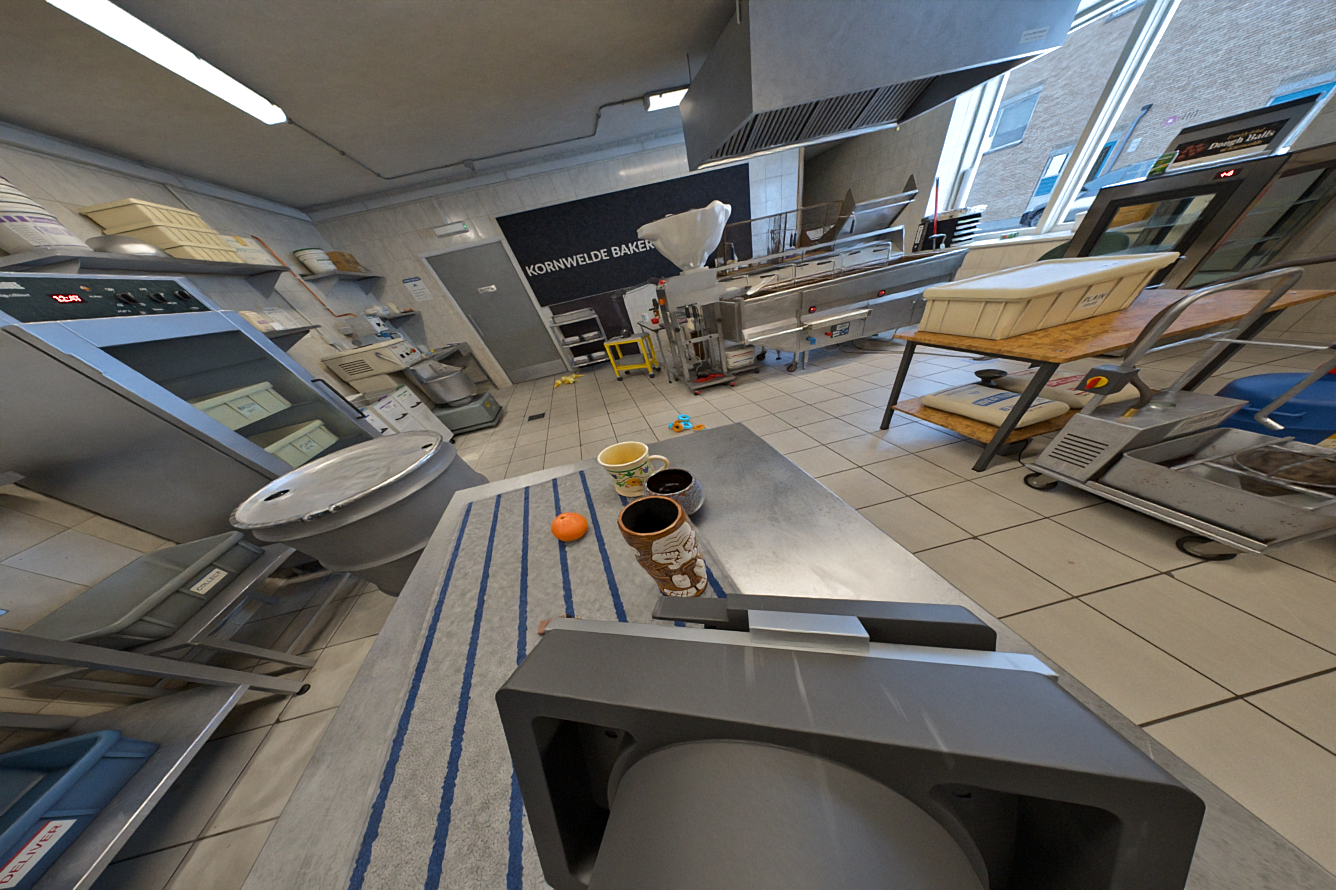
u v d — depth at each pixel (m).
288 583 1.794
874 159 3.679
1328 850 0.564
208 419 1.197
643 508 0.329
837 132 2.625
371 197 3.273
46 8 1.135
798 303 2.599
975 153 3.122
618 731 0.075
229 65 1.509
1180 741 0.699
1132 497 1.064
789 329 2.737
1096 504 1.233
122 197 1.856
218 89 1.528
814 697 0.054
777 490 0.523
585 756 0.079
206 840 0.884
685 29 1.953
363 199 3.271
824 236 3.064
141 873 0.851
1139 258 1.179
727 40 1.716
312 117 1.976
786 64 1.660
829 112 2.416
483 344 4.433
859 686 0.055
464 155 2.894
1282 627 0.826
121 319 1.085
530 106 2.379
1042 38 1.781
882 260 3.019
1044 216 2.807
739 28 1.613
